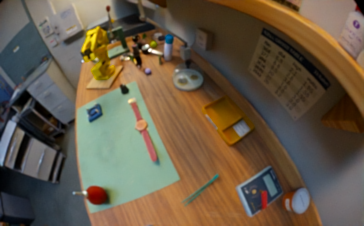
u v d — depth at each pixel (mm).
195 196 289
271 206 256
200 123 405
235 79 425
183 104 446
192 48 592
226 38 361
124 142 381
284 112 281
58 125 1393
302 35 56
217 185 308
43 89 937
